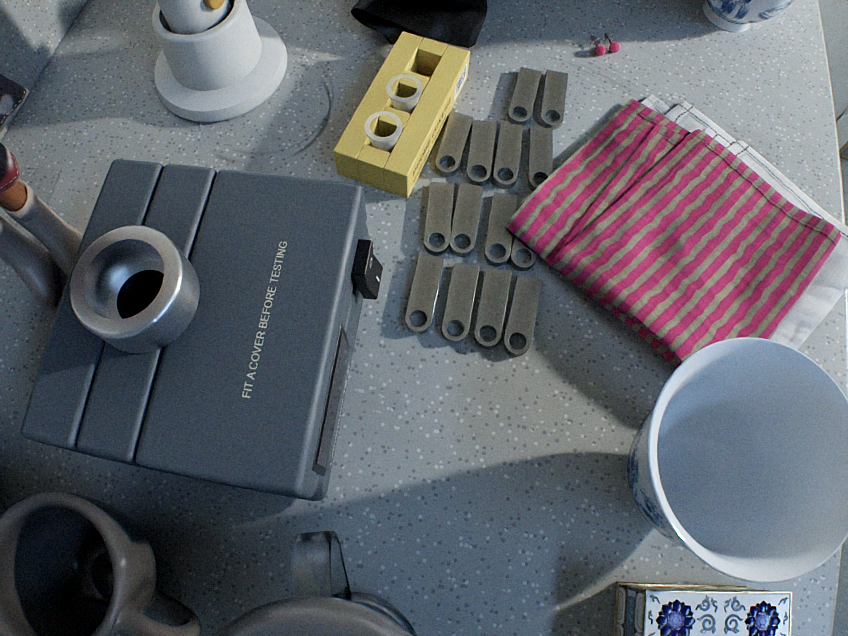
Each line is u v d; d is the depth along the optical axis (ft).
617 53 1.110
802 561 0.564
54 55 1.131
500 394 0.886
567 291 0.941
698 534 0.739
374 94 0.990
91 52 1.129
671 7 1.159
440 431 0.868
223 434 0.653
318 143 1.038
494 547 0.812
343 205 0.749
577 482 0.840
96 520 0.648
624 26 1.137
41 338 0.919
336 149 0.953
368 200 0.998
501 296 0.922
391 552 0.811
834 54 3.602
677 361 0.860
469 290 0.926
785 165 1.024
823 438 0.641
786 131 1.051
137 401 0.665
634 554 0.804
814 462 0.652
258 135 1.046
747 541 0.673
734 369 0.680
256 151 1.034
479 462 0.852
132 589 0.644
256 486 0.636
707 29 1.139
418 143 0.955
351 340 0.847
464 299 0.921
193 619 0.713
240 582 0.796
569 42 1.118
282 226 0.740
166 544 0.812
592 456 0.853
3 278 0.956
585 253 0.918
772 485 0.718
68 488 0.837
